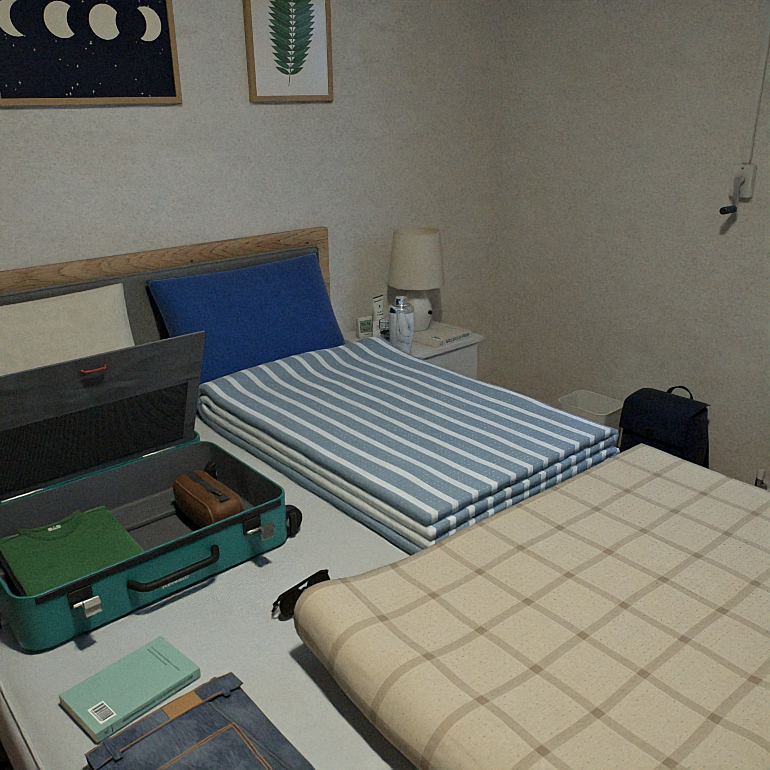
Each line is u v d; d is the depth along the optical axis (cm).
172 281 222.4
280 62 239.8
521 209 317.3
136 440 165.0
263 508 148.8
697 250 262.0
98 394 150.1
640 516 145.6
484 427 185.2
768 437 258.8
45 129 202.4
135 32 209.0
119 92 210.6
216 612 136.3
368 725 111.5
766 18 225.7
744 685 103.9
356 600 119.0
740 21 233.1
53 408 145.1
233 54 230.6
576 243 300.1
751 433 263.2
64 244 213.8
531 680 105.2
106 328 203.6
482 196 318.7
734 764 90.7
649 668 107.1
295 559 151.7
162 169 226.2
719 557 132.4
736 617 117.3
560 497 152.8
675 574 128.0
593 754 93.3
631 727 97.2
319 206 266.5
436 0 274.8
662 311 278.2
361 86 264.0
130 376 152.5
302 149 255.6
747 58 234.2
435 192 300.6
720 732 96.1
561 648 111.2
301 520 159.6
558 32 283.1
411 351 266.5
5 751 134.7
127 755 103.3
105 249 221.7
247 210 248.5
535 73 295.4
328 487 171.0
